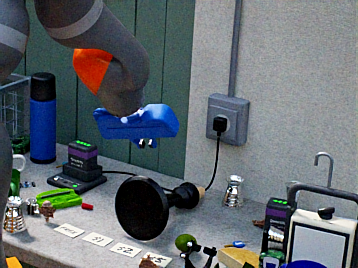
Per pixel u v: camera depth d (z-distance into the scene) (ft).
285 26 7.565
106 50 6.308
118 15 8.439
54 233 7.386
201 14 7.949
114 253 7.127
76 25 6.094
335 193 6.426
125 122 7.033
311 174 7.834
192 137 8.369
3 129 5.563
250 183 8.183
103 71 6.511
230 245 7.335
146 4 8.260
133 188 7.306
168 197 7.555
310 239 6.528
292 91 7.702
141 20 8.338
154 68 8.414
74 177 8.286
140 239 7.336
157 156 8.686
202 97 8.188
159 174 8.626
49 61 9.046
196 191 7.876
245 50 7.824
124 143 8.833
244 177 8.198
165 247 7.265
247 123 7.998
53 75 8.503
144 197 7.255
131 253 7.121
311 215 6.578
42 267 7.101
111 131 7.192
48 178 8.260
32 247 7.147
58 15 5.996
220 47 7.944
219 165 8.301
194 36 8.050
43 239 7.280
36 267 7.287
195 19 7.995
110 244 7.262
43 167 8.629
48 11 5.991
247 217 7.862
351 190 7.680
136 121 6.999
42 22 6.145
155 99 8.508
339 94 7.487
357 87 7.388
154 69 8.417
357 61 7.325
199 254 7.188
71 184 8.159
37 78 8.407
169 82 8.356
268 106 7.863
